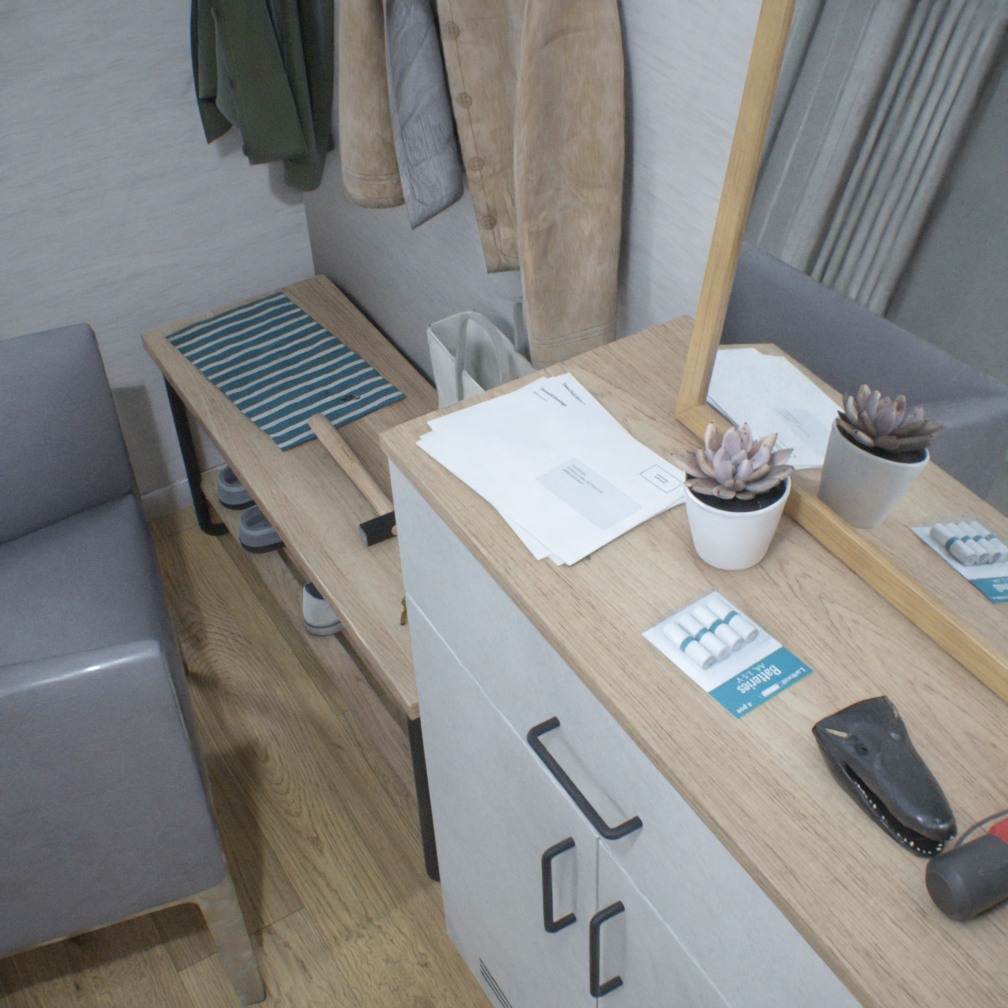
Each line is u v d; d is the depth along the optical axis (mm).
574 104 1427
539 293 1526
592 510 1290
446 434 1383
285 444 2195
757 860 1008
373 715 2189
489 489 1319
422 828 2020
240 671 2468
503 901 1652
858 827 1025
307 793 2264
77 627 1882
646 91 1470
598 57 1402
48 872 1654
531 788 1403
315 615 2286
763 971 1073
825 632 1170
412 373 2327
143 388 2610
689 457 1205
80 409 2013
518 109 1369
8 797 1558
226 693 2431
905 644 1157
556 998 1606
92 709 1524
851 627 1173
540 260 1497
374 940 2059
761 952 1063
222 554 2696
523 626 1252
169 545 2722
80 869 1671
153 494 2743
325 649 2298
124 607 1941
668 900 1191
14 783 1548
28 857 1626
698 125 1412
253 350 2388
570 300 1555
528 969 1666
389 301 2368
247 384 2317
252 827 2218
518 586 1226
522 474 1333
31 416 1968
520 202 1437
